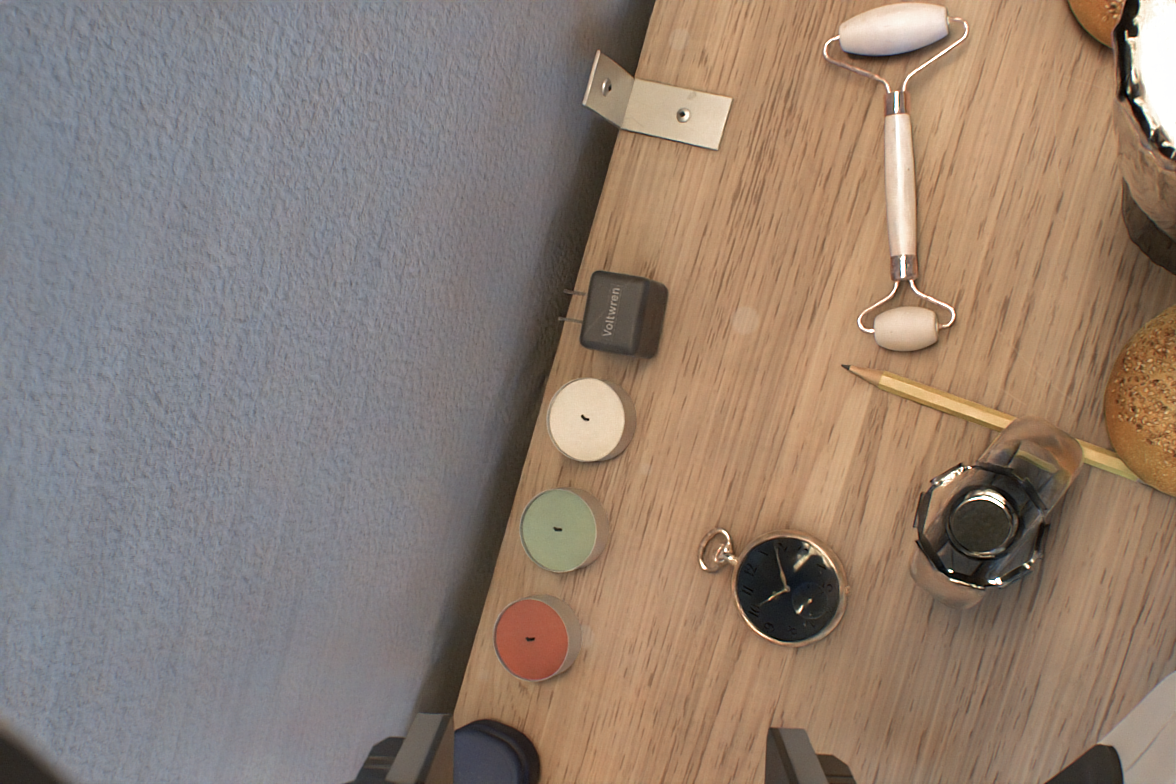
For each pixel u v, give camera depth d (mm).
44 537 341
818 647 521
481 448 573
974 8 505
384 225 448
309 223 407
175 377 370
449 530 568
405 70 431
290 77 378
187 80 340
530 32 502
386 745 229
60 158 309
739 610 526
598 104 532
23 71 292
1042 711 487
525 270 561
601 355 563
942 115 509
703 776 539
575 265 609
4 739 52
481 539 603
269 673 465
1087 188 487
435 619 582
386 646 545
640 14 592
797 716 524
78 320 330
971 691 498
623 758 553
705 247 545
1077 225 488
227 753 455
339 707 522
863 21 503
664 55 555
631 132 560
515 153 520
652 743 548
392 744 229
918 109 512
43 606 349
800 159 531
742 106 541
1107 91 485
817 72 529
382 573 522
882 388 511
